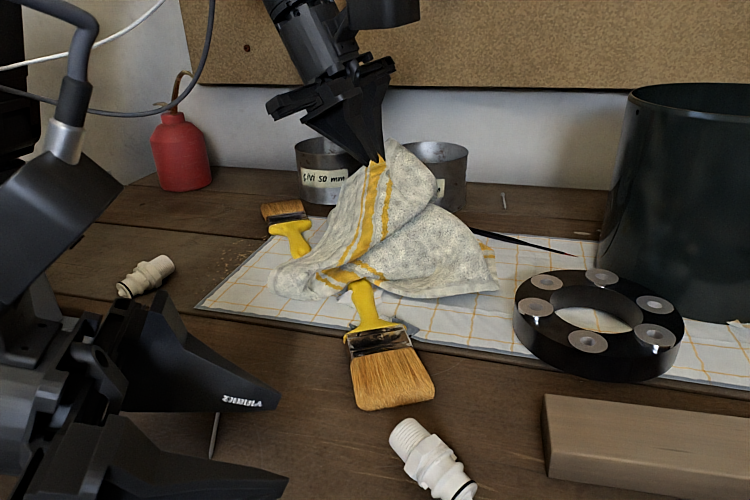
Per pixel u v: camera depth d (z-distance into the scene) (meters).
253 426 0.313
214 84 0.776
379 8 0.358
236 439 0.303
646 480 0.258
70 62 0.155
